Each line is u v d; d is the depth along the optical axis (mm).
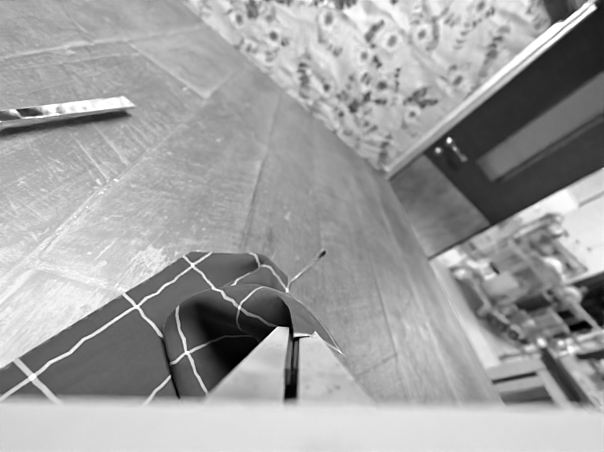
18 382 103
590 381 786
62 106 185
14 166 151
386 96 748
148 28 389
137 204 190
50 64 218
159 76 323
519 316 3057
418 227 1838
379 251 450
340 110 777
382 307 335
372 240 460
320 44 658
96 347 124
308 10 610
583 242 5867
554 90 1195
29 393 103
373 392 230
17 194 143
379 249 455
